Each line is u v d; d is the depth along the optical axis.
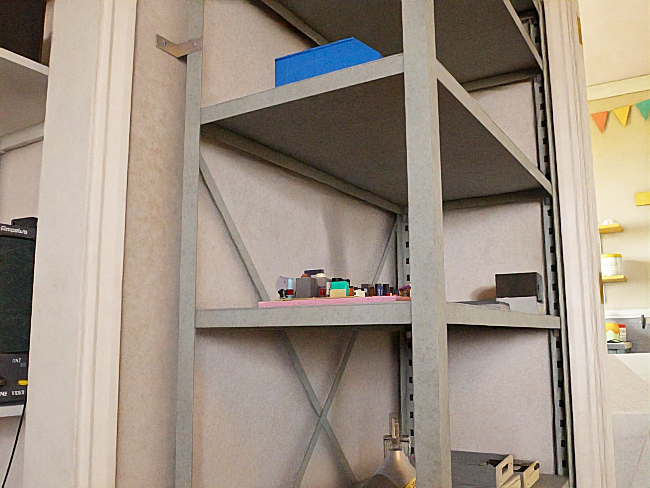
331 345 1.456
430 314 0.763
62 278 0.892
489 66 1.649
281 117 1.075
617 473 1.820
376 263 1.706
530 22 1.677
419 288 0.775
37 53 1.245
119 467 0.895
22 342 1.113
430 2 0.844
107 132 0.919
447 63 1.631
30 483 0.874
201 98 1.127
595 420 1.475
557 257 1.531
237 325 0.931
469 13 1.375
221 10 1.200
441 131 1.153
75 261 0.880
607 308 3.509
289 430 1.277
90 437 0.845
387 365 1.711
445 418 0.755
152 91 1.020
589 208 1.598
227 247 1.155
